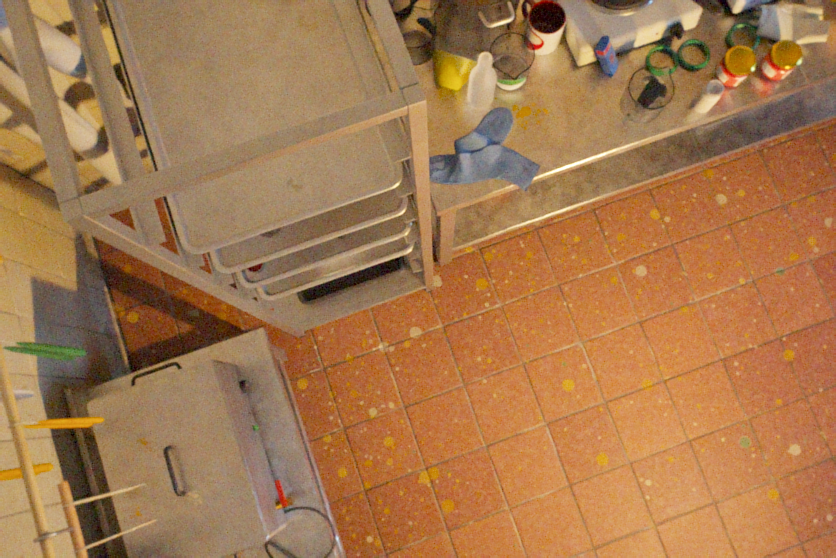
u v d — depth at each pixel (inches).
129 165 44.91
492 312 97.54
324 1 54.82
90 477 74.05
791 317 97.39
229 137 52.95
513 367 96.34
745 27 68.39
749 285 98.16
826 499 93.30
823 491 93.48
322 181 52.37
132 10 54.71
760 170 100.96
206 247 50.85
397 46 37.81
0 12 53.32
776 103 94.33
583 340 96.91
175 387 70.40
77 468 73.41
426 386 95.84
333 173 52.47
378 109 37.21
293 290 73.00
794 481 93.70
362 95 53.51
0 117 71.56
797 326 97.18
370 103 37.27
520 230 99.50
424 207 56.72
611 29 65.53
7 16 38.12
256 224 51.82
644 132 66.77
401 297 97.91
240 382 76.99
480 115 67.07
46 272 81.85
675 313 97.51
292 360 96.45
